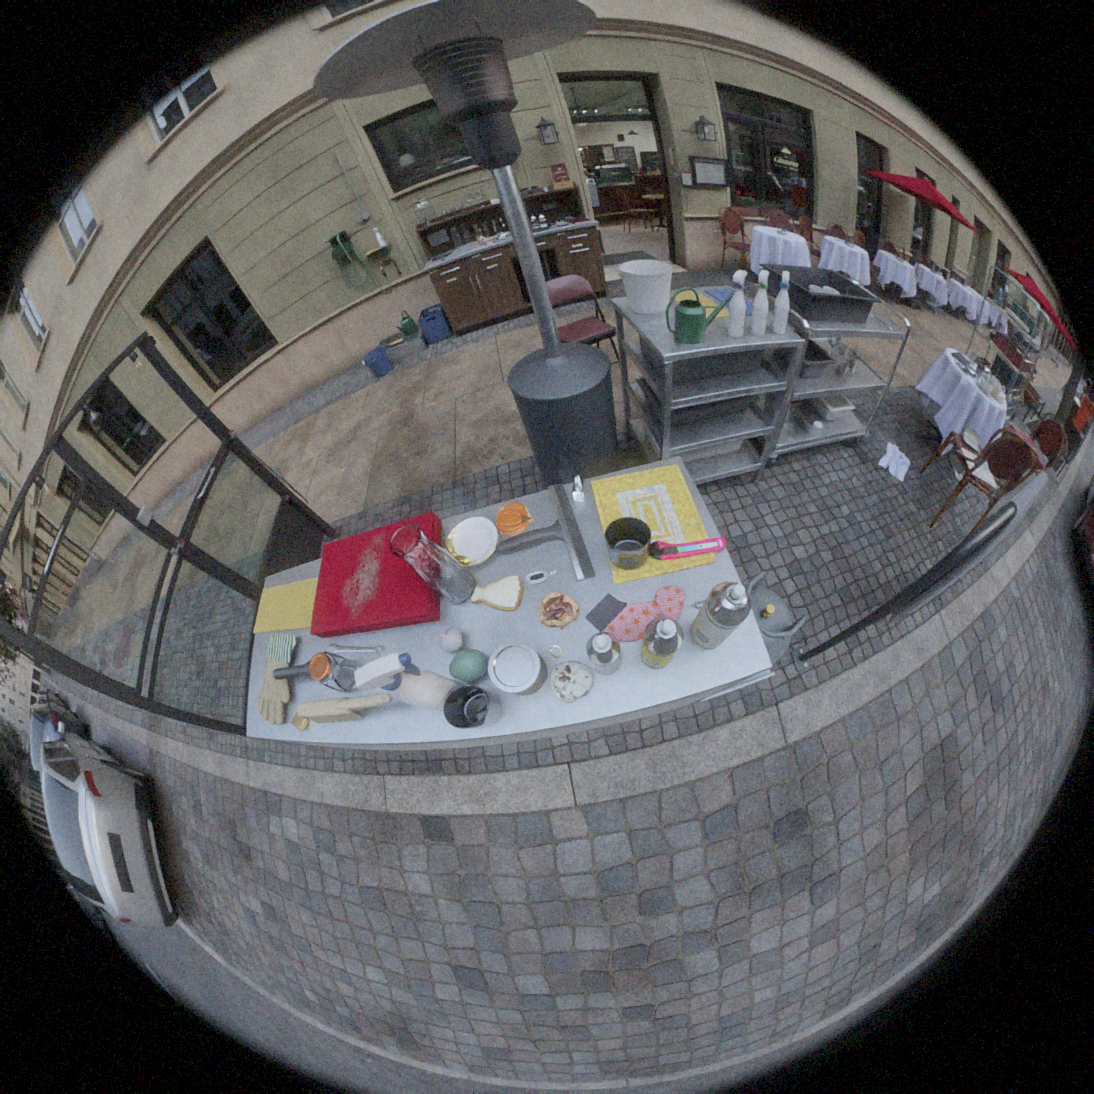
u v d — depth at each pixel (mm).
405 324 3363
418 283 3190
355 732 634
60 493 3022
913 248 2118
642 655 555
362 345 3686
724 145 1755
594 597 672
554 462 1556
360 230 2478
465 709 613
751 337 984
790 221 2453
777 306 886
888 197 1375
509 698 611
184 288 2753
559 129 1819
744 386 1188
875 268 2221
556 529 750
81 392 1952
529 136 1879
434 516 831
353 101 1071
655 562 672
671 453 1420
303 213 2054
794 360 1015
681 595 617
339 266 2703
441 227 2632
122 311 1632
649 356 1341
